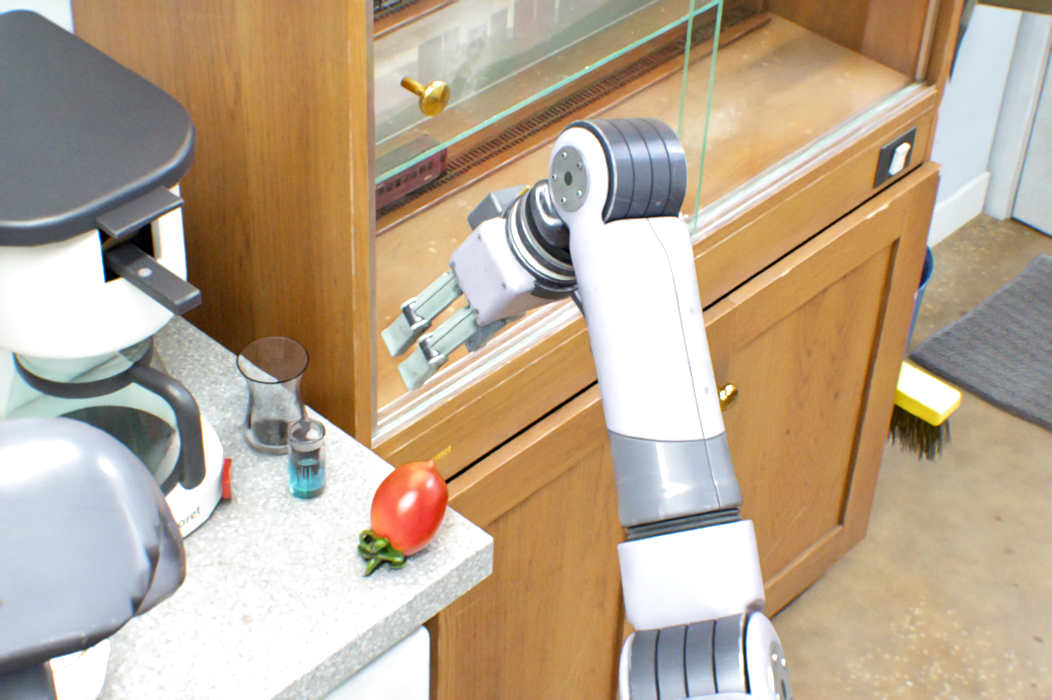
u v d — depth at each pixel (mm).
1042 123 3323
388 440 1754
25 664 507
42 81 1364
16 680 523
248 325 1761
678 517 1103
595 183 1120
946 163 3295
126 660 1394
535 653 2145
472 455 1873
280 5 1505
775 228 2120
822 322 2296
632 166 1122
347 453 1573
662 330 1113
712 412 1120
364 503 1529
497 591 2014
